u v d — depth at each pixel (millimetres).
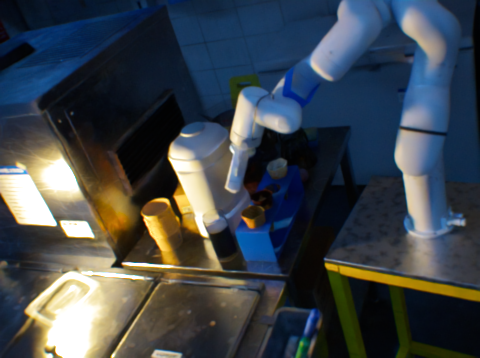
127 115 1735
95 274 1573
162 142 1874
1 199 1727
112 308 1426
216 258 1527
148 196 1826
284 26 3233
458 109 2579
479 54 2813
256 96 1204
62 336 1389
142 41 1818
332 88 2765
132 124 1757
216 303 1331
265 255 1441
